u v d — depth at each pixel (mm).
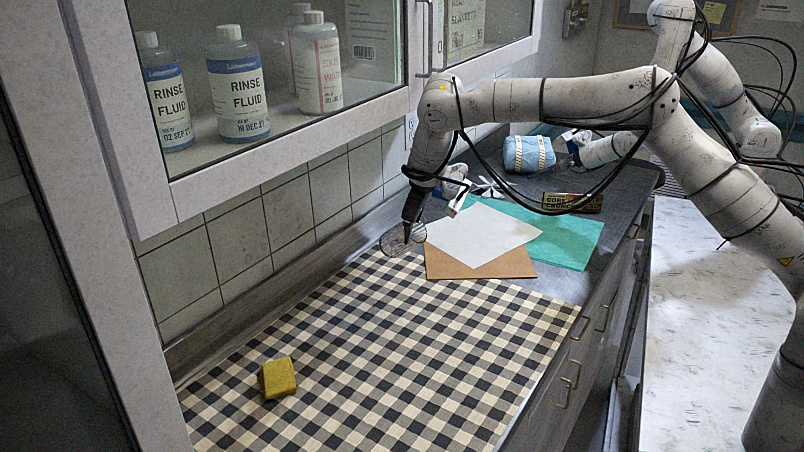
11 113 355
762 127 1378
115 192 563
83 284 425
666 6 1286
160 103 566
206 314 1114
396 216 1642
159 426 528
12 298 389
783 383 807
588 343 1718
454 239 1561
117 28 501
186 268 1040
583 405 2044
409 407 1019
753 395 1003
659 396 1008
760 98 2812
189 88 591
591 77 785
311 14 718
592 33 3028
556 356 1161
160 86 561
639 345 2485
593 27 3015
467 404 1022
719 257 1428
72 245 410
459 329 1216
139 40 529
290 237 1276
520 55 1353
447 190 979
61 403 442
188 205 621
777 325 1178
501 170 2020
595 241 1543
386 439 955
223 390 1065
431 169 972
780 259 781
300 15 702
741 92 1385
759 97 2813
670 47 1315
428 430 970
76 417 457
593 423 2097
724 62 1342
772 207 745
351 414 1006
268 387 1032
